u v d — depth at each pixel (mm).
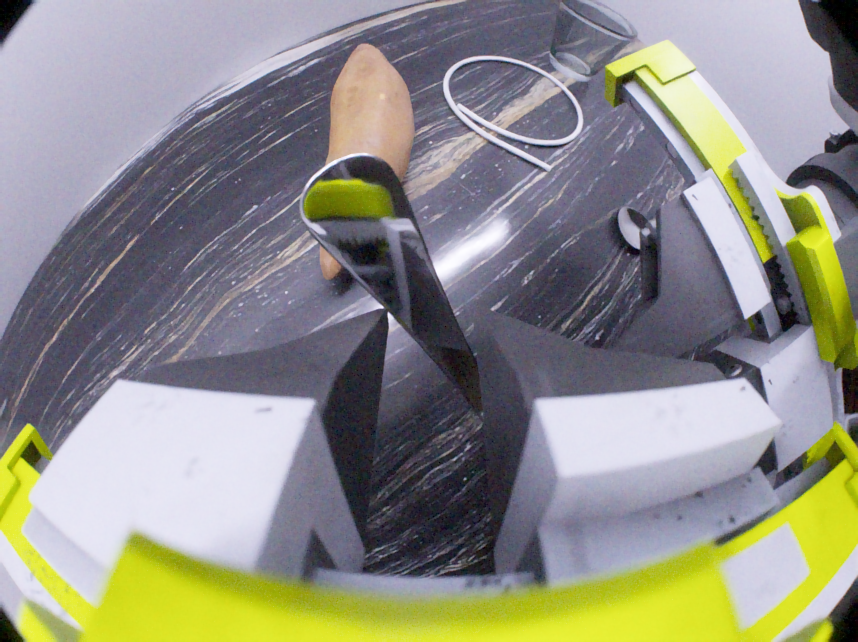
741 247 60
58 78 81
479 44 279
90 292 188
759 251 64
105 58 110
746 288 60
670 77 67
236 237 211
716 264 66
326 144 232
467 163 240
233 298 203
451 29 282
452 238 226
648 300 99
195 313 198
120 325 188
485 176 239
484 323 78
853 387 349
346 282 213
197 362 50
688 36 268
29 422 151
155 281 198
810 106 155
